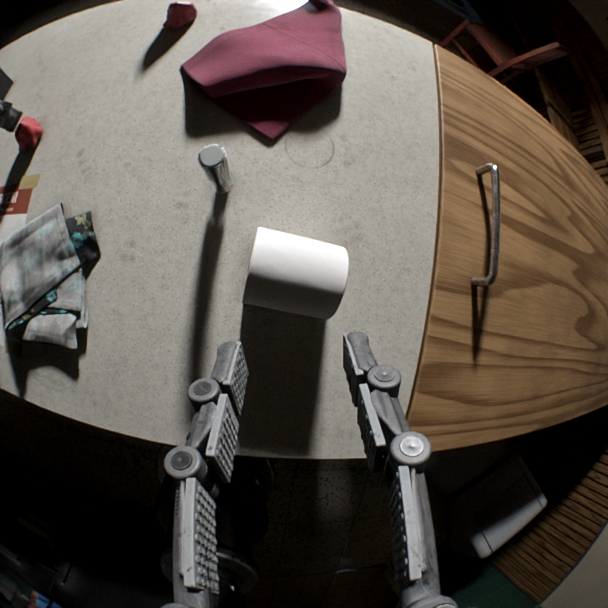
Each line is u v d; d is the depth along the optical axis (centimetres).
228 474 10.9
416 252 33.3
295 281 23.6
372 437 10.5
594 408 49.5
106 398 26.5
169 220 27.4
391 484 10.0
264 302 24.8
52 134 22.6
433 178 33.5
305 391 31.2
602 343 47.7
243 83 25.7
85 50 21.7
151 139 26.2
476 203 35.1
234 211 28.8
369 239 31.9
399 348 33.4
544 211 39.0
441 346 34.7
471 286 35.3
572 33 76.4
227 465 11.1
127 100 24.9
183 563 5.8
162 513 54.1
